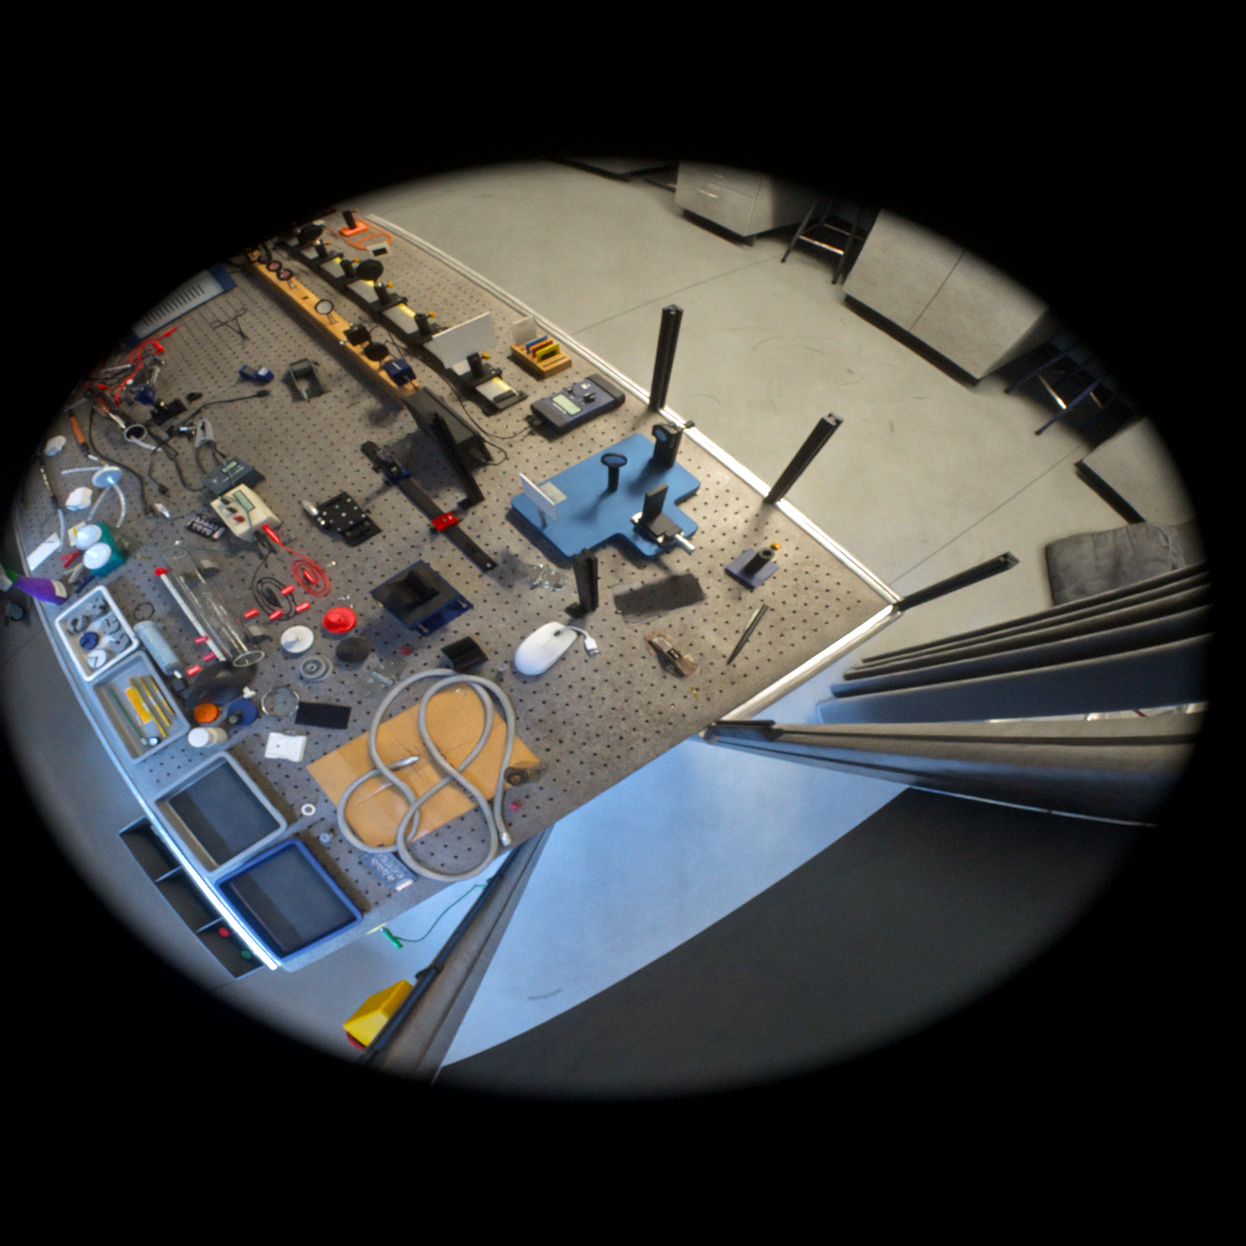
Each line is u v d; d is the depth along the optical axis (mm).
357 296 1044
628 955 1474
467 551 857
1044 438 1989
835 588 851
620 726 790
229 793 754
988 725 305
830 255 2297
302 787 763
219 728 780
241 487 857
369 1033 388
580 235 2318
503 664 799
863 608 842
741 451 1946
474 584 853
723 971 289
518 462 916
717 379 2043
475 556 854
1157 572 1358
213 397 970
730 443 1956
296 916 705
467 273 1060
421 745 777
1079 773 204
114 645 808
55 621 813
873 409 2010
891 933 236
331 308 929
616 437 930
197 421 951
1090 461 1814
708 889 1529
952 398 2035
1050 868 205
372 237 1114
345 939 701
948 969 186
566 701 800
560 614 839
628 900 1521
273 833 717
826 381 2047
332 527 882
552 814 755
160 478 915
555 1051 286
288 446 930
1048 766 223
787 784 1616
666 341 754
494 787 761
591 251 2278
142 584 854
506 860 919
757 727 546
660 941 1485
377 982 1440
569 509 857
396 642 826
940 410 2015
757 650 838
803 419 1990
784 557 866
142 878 1509
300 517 887
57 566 866
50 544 879
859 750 418
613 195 2444
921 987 185
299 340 1008
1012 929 184
